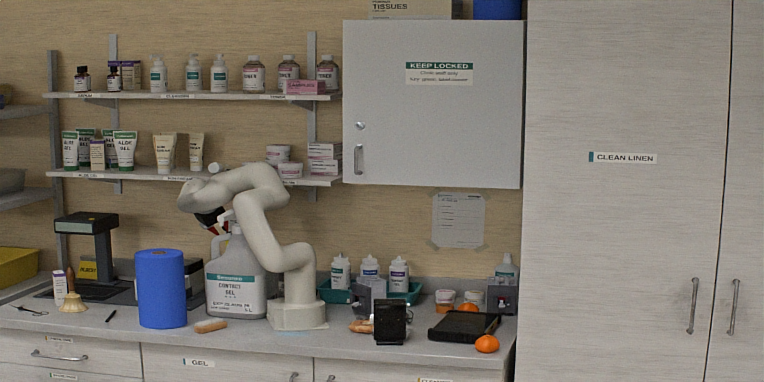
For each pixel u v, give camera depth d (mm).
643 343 2504
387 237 3176
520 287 2543
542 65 2419
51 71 3233
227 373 2725
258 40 3135
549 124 2445
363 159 2870
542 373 2576
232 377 2724
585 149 2439
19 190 3282
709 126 2364
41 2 3268
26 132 3376
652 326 2491
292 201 3219
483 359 2534
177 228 3324
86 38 3258
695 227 2419
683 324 2473
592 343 2532
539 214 2495
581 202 2467
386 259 3192
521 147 2780
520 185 2806
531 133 2459
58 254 3403
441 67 2769
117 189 3328
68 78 3301
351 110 2848
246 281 2843
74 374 2837
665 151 2398
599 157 2433
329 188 3184
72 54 3281
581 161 2446
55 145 3291
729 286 2429
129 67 3169
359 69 2819
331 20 3073
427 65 2776
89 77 3160
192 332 2739
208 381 2743
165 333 2724
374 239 3187
